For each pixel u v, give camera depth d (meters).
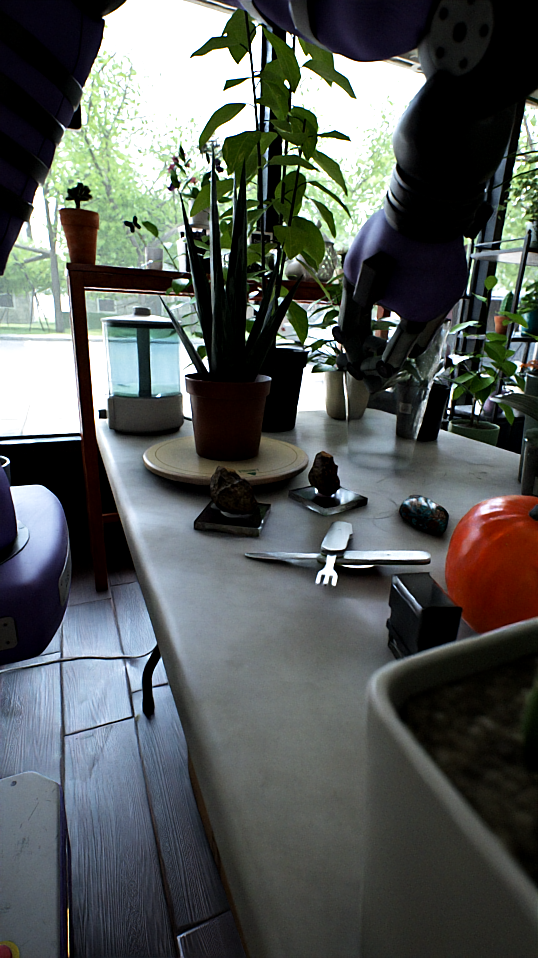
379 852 0.144
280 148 1.872
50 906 0.593
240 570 0.454
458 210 0.285
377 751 0.136
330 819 0.231
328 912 0.194
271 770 0.254
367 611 0.398
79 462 1.931
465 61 0.221
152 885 0.834
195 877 0.848
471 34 0.214
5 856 0.645
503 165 2.320
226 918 0.793
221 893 0.827
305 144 0.849
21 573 0.427
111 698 1.233
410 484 0.718
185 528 0.538
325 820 0.230
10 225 0.386
